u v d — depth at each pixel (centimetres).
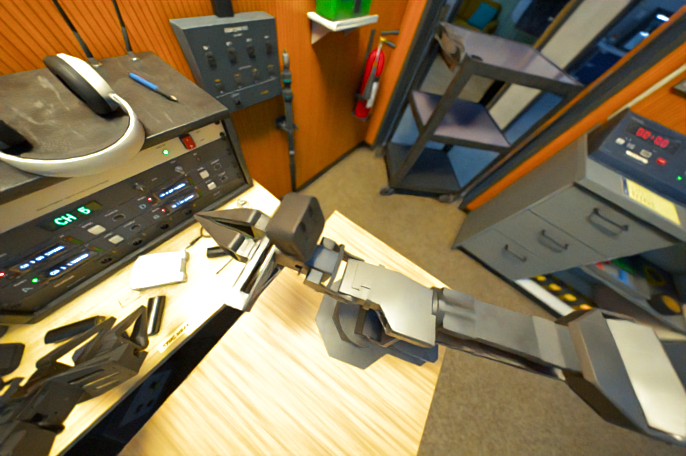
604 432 112.2
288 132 96.0
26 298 34.7
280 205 15.2
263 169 111.0
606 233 91.2
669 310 98.0
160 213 44.5
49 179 27.2
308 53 86.2
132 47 46.8
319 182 172.1
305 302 48.5
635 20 327.0
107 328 31.4
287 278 50.7
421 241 158.5
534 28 263.3
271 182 124.7
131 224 40.9
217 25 51.7
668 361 17.9
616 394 16.9
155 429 34.0
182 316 42.0
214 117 39.5
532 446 103.4
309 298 49.1
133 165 34.8
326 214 156.1
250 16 58.3
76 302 40.2
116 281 43.2
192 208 50.3
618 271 111.4
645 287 104.3
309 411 38.5
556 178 99.6
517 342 19.6
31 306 36.1
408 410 41.2
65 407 22.0
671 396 16.8
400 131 235.7
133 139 29.9
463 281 146.5
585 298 136.5
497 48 106.5
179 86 41.5
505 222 117.8
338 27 72.5
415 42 128.2
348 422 38.7
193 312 42.7
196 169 44.6
